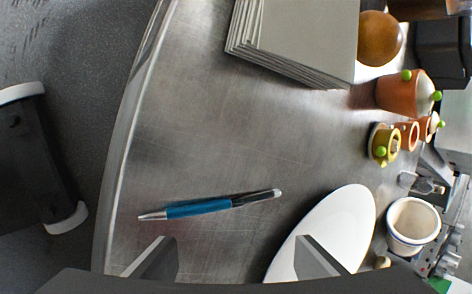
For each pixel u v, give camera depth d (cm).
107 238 16.3
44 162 65.0
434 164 61.4
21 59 67.2
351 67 19.6
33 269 80.1
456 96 47.0
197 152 18.4
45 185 66.1
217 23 17.1
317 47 16.9
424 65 38.9
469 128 43.1
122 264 16.6
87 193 90.9
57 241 85.7
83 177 89.1
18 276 76.0
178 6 15.3
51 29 71.0
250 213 22.4
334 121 26.6
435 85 43.2
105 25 82.0
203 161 18.8
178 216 17.5
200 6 16.1
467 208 187.9
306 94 23.3
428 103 24.5
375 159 32.2
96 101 86.9
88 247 94.0
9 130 55.6
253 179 21.8
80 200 89.6
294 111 22.9
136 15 87.5
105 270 16.0
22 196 63.5
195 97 17.4
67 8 72.2
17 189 62.2
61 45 74.7
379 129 31.4
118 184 15.7
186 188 18.4
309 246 9.1
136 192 16.4
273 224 24.5
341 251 33.7
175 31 15.6
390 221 39.6
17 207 62.7
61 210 68.5
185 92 17.0
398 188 43.9
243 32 15.4
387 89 28.2
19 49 65.9
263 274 25.5
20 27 64.0
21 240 76.4
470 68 31.1
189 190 18.6
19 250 76.1
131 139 15.6
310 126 24.5
